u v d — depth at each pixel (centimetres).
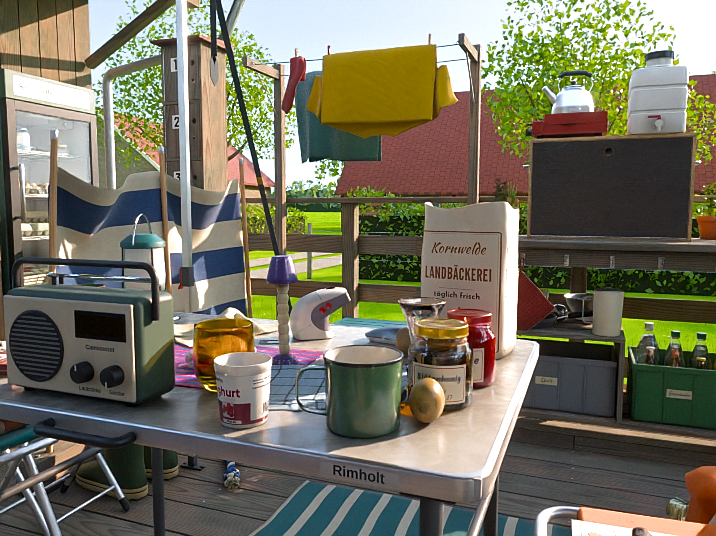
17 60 378.4
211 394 75.5
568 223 232.4
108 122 445.6
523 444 235.6
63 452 198.5
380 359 67.8
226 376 62.8
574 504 187.8
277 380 80.0
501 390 77.5
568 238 232.9
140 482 189.5
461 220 93.1
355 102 261.6
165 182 249.8
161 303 71.8
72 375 69.8
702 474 110.0
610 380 221.5
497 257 90.7
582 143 228.0
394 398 61.8
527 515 181.0
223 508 184.7
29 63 386.5
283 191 312.1
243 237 340.7
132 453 188.3
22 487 101.4
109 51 418.6
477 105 270.4
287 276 85.7
